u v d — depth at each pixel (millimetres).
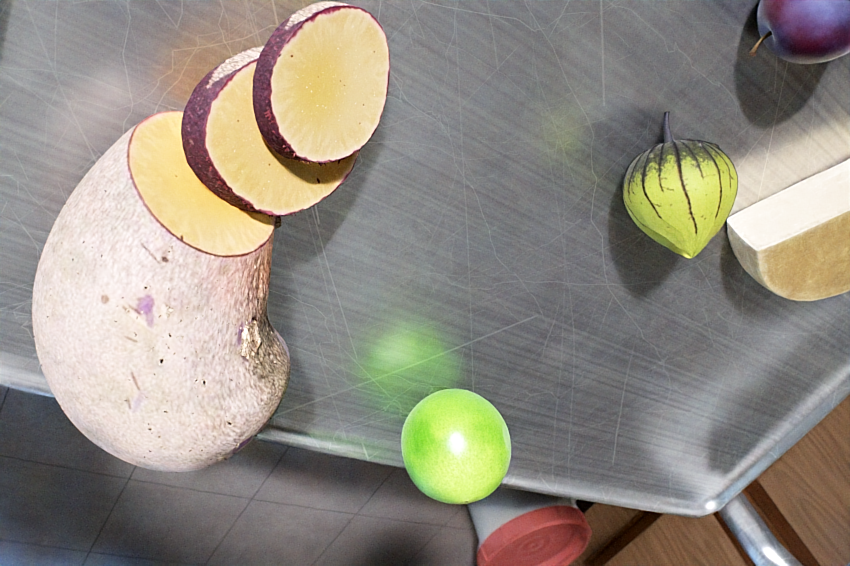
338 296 290
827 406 468
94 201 186
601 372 374
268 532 1860
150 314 189
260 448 1633
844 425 1529
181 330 196
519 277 312
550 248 306
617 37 249
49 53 199
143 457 210
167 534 1748
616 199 299
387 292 296
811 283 334
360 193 261
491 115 256
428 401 324
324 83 205
